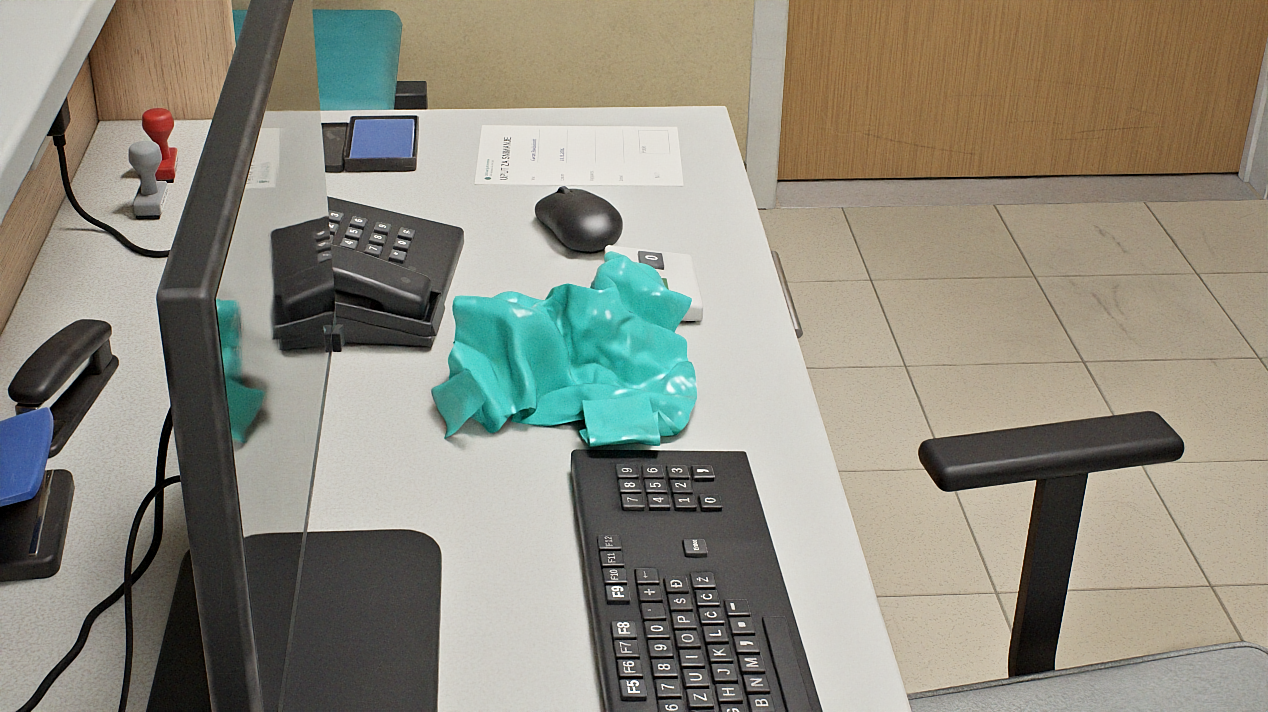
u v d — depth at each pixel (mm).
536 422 1401
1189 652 1625
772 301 1584
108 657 1157
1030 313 3096
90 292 1576
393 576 1215
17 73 1065
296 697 1109
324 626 1169
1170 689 1566
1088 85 3474
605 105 3304
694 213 1734
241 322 840
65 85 1099
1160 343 3014
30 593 1212
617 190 1776
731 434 1397
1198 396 2869
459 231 1642
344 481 1332
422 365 1479
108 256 1636
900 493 2620
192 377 775
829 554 1265
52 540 1237
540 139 1878
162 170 1762
